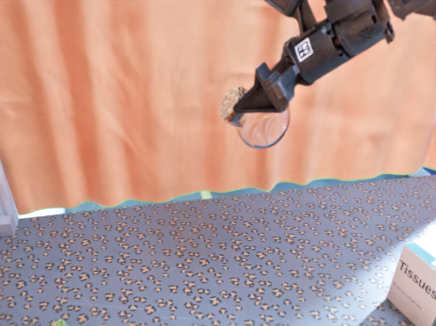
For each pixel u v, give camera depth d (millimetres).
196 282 726
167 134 834
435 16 483
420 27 809
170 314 671
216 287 716
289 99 556
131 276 739
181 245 802
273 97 558
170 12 715
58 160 834
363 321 655
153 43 731
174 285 721
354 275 734
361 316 663
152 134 824
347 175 965
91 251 792
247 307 680
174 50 751
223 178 921
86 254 786
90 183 890
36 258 779
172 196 921
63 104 789
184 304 687
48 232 838
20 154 818
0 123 773
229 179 926
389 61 828
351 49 537
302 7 549
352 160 944
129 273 745
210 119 847
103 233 834
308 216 869
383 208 887
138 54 742
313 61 558
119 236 826
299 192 938
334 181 2689
